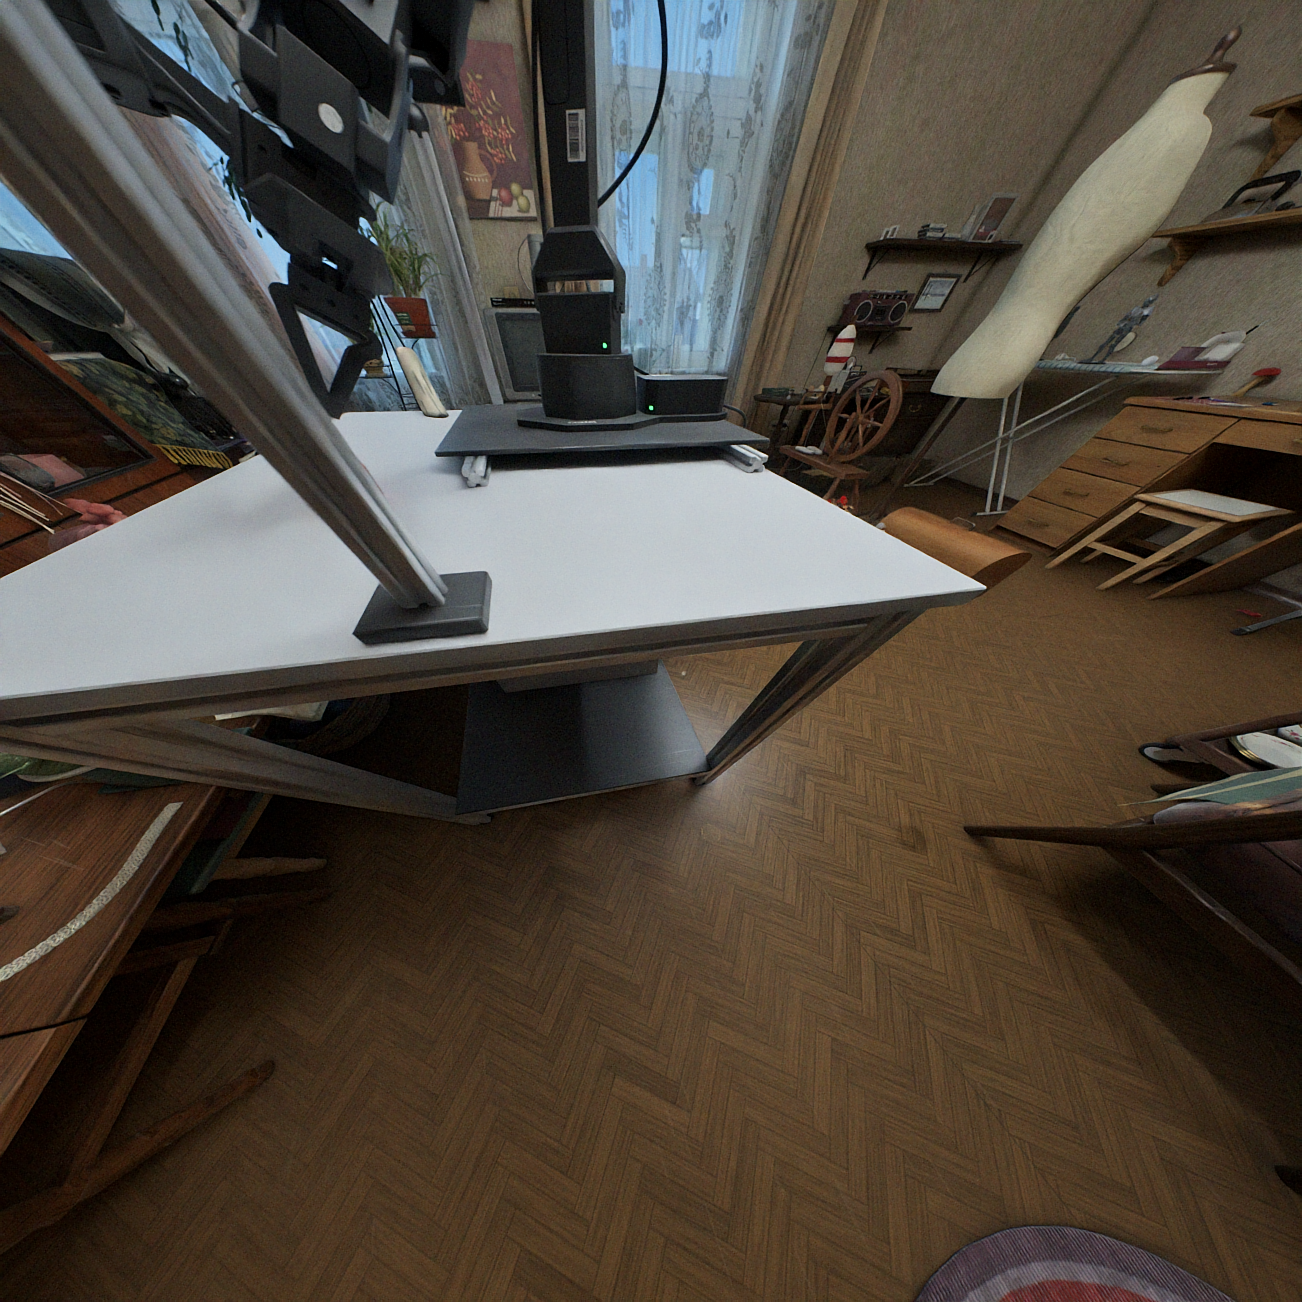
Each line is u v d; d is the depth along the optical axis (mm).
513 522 277
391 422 585
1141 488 1451
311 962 627
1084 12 1478
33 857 365
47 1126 497
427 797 554
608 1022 574
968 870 739
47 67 56
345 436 505
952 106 1626
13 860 363
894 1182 467
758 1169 474
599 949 642
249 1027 568
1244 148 1377
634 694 836
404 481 353
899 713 1046
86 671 154
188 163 1400
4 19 52
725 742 584
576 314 384
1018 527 1862
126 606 191
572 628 178
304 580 211
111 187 64
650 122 297
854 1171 473
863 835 790
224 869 550
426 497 319
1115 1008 588
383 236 1422
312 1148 484
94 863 361
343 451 117
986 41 1497
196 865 512
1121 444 1474
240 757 291
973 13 1438
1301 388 1369
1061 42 1530
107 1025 570
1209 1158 481
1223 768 807
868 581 213
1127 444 1460
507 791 658
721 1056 548
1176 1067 541
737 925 669
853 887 716
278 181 154
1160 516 1359
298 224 164
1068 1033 567
